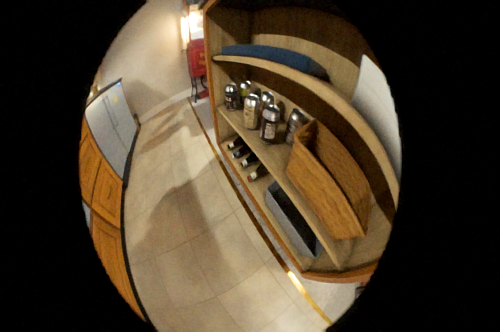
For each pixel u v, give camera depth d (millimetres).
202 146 911
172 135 1019
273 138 380
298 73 140
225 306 286
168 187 675
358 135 182
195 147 905
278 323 185
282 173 332
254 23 322
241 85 502
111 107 350
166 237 475
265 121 338
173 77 1285
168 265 375
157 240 447
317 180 208
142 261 320
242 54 248
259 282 375
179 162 809
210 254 462
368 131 60
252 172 638
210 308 267
